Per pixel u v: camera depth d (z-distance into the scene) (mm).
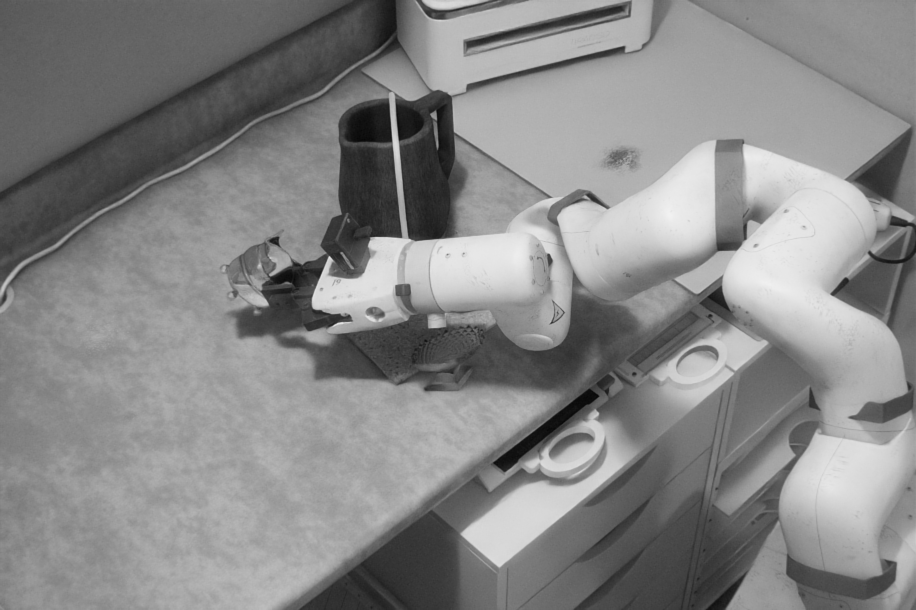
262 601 1410
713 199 1282
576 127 1909
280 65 1920
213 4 1804
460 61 1916
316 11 1945
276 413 1579
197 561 1443
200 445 1548
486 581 1624
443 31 1872
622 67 2001
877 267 2058
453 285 1453
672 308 1693
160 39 1772
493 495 1647
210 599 1411
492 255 1437
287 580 1427
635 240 1299
